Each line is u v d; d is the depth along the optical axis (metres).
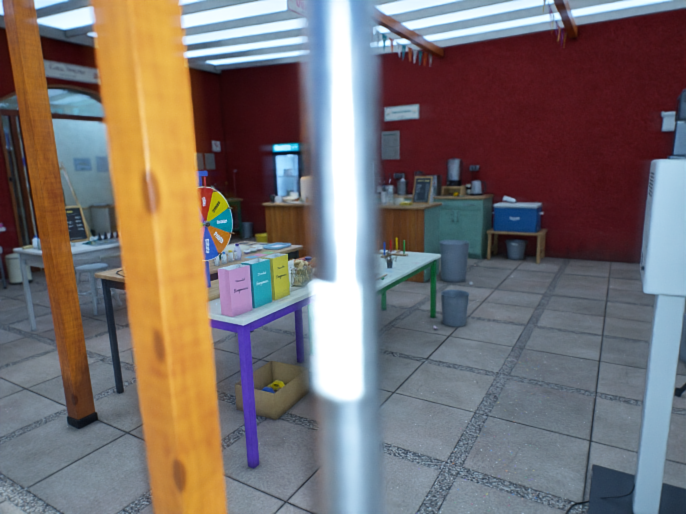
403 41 6.901
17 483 2.075
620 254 6.196
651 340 1.660
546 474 2.038
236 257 3.014
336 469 0.467
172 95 0.746
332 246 0.420
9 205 6.197
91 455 2.266
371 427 0.462
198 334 0.833
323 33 0.384
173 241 0.770
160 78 0.724
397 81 7.337
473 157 6.950
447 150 7.132
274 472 2.102
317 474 2.079
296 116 8.438
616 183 6.068
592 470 2.025
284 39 6.928
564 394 2.733
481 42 6.594
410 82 7.232
